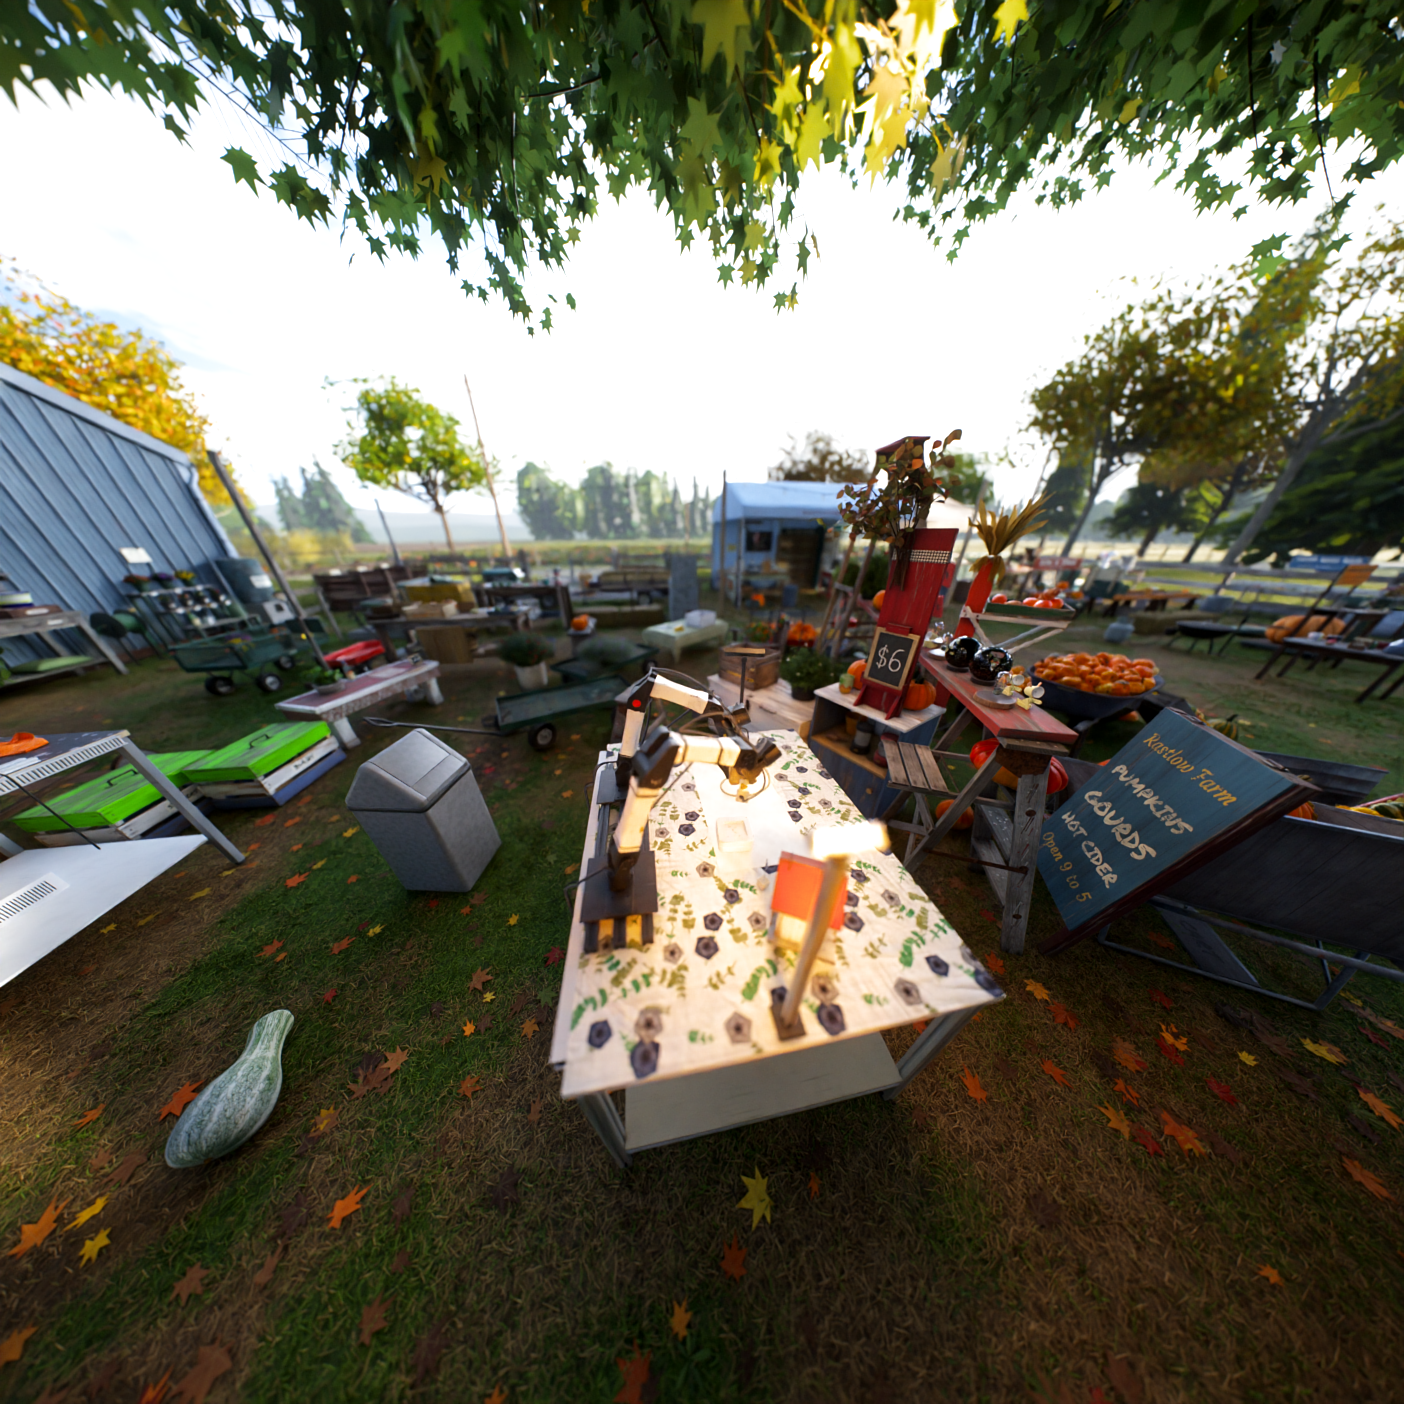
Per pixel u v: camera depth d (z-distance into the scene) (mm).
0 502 4181
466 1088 1143
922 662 1798
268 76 1036
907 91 870
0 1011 1304
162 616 5600
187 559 5976
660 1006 709
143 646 5357
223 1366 736
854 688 2206
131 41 610
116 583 5115
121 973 1435
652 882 930
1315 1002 1300
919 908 894
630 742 1183
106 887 1554
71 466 4753
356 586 8531
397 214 1308
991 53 1204
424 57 1011
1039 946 1525
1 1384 713
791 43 892
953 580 8175
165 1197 935
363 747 3024
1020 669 3332
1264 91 1544
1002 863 1632
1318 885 1162
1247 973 1411
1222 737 1168
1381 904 1115
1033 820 1241
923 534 1508
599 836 1081
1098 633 6545
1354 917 1159
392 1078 1162
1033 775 1178
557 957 1514
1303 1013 1291
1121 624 5798
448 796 1636
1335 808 1411
